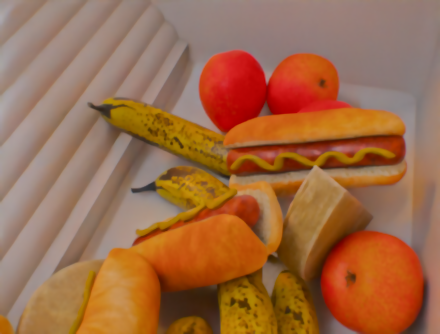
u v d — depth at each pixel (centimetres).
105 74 53.0
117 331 27.6
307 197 34.8
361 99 60.4
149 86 57.9
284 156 43.1
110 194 49.7
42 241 42.1
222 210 33.7
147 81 57.6
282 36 60.8
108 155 50.4
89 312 29.7
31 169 43.5
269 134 43.7
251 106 53.3
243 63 53.0
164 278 37.1
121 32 56.7
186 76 64.4
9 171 41.8
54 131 46.6
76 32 51.6
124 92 54.3
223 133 56.8
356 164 42.4
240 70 52.6
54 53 48.8
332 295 37.1
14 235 40.7
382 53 58.7
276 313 38.1
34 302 37.1
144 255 38.7
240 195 33.7
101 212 48.5
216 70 53.2
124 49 56.3
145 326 29.6
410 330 39.3
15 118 43.7
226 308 34.8
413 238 45.2
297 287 39.4
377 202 49.4
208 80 53.7
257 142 44.1
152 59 59.1
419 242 43.9
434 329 33.7
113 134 51.5
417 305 36.2
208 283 34.7
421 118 55.2
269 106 55.1
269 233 34.0
